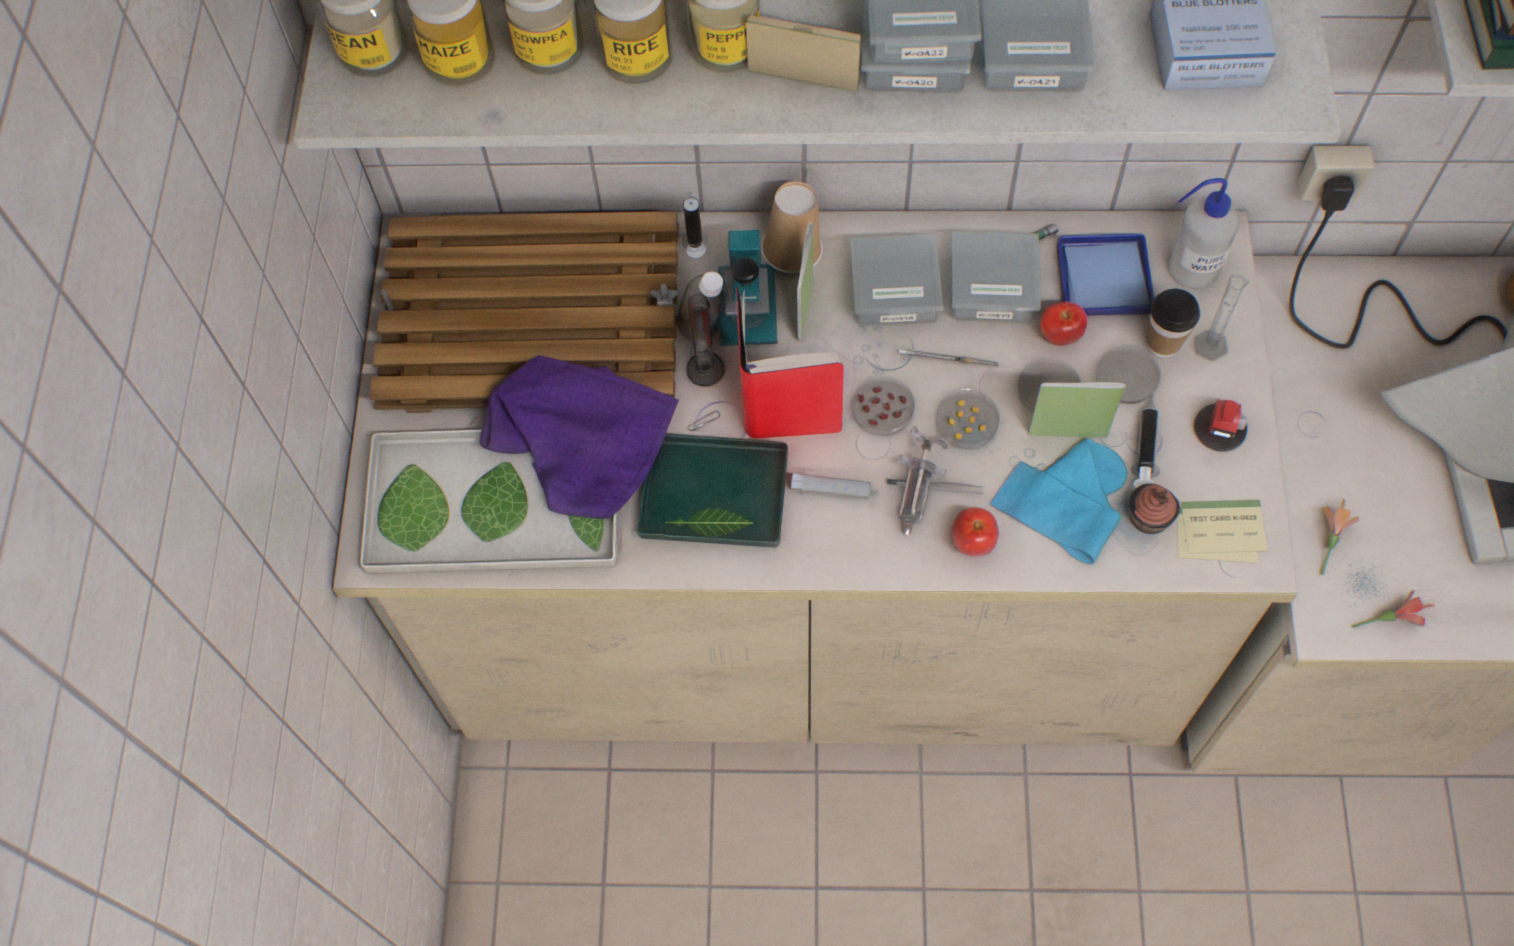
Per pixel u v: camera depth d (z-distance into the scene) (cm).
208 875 176.6
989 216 243.5
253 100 190.3
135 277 157.0
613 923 290.4
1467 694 246.4
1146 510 216.8
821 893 291.2
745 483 226.1
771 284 238.9
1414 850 290.1
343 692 228.5
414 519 225.6
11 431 132.7
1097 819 294.8
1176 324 222.2
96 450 148.5
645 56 189.5
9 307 132.0
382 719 249.6
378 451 230.3
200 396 174.3
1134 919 287.1
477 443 230.3
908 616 235.7
